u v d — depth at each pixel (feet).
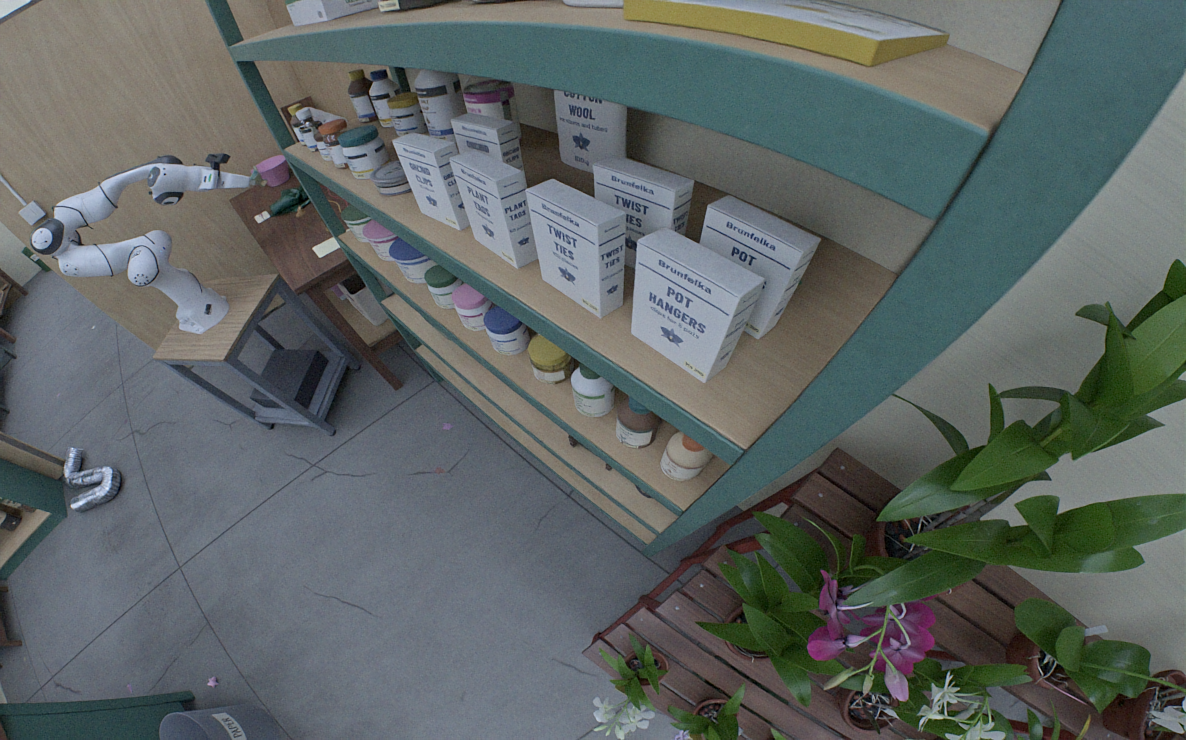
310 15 1.255
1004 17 0.582
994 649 1.398
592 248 1.120
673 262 0.956
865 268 1.532
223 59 3.485
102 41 2.135
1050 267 1.057
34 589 3.551
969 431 1.807
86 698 2.689
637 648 2.507
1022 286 1.187
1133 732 0.665
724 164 1.713
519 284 1.493
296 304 4.643
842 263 1.546
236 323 3.829
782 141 0.435
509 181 1.208
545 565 4.575
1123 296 0.885
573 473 4.253
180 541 4.508
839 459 2.102
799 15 0.395
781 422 0.879
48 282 8.955
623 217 1.067
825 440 0.810
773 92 0.391
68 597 3.644
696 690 2.637
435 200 1.614
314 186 2.917
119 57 2.456
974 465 0.742
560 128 1.815
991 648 1.405
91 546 4.248
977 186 0.314
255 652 3.728
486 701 3.623
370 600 4.273
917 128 0.316
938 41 0.595
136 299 4.795
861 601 1.014
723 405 1.198
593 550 4.672
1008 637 1.419
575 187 1.864
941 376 1.749
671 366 1.278
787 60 0.351
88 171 3.139
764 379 1.244
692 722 2.089
